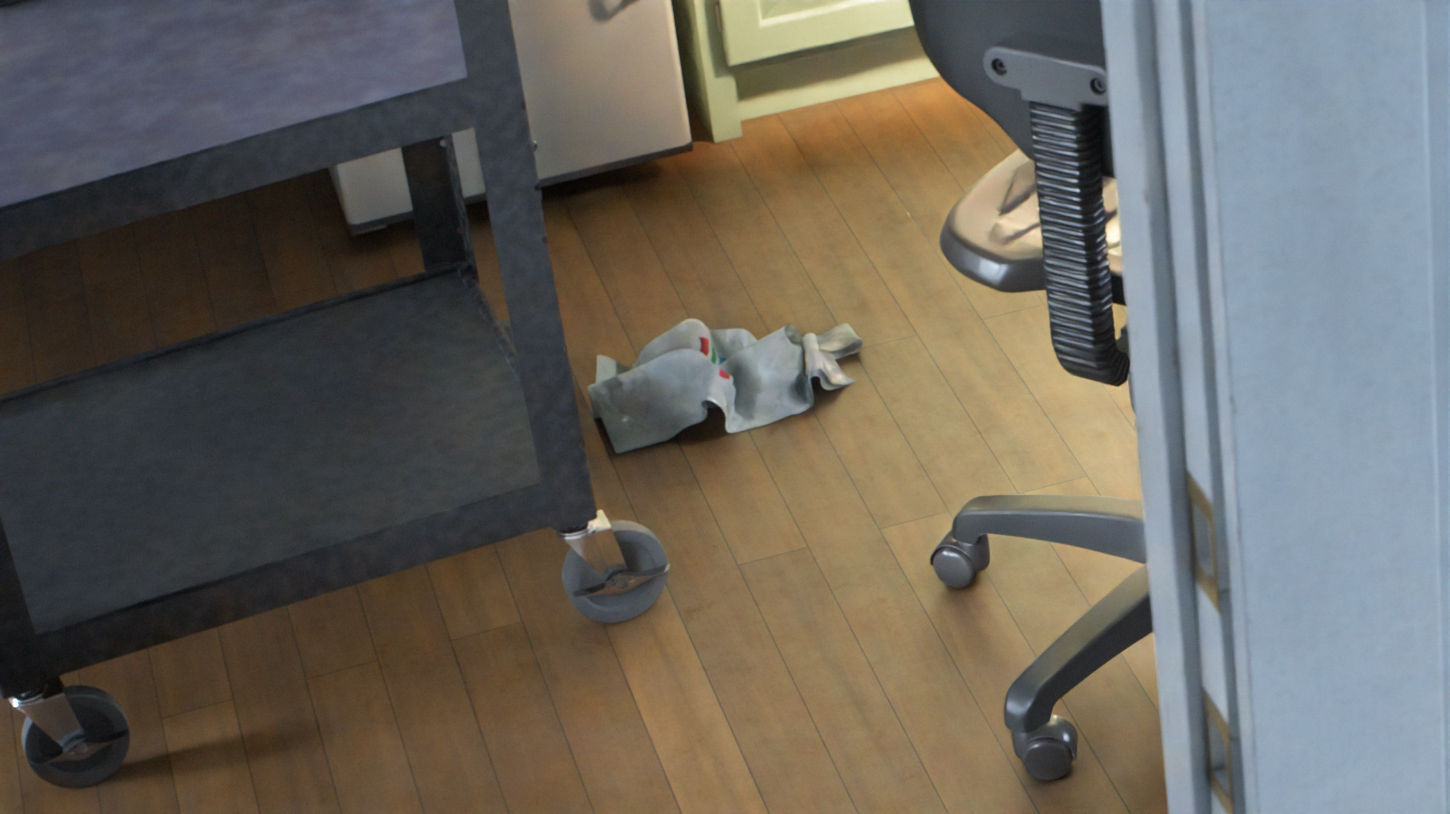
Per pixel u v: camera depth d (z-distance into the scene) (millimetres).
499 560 3816
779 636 3665
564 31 4362
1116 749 3474
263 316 4319
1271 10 1584
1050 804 3406
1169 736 1928
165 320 4330
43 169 3195
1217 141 1614
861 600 3712
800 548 3801
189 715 3605
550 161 4460
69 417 3752
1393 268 1693
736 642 3660
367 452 3645
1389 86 1632
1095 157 3057
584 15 4360
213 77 3335
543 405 3497
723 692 3587
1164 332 1735
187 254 4478
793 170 4553
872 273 4306
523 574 3790
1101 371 3192
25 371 4248
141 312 4353
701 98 4648
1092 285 3127
